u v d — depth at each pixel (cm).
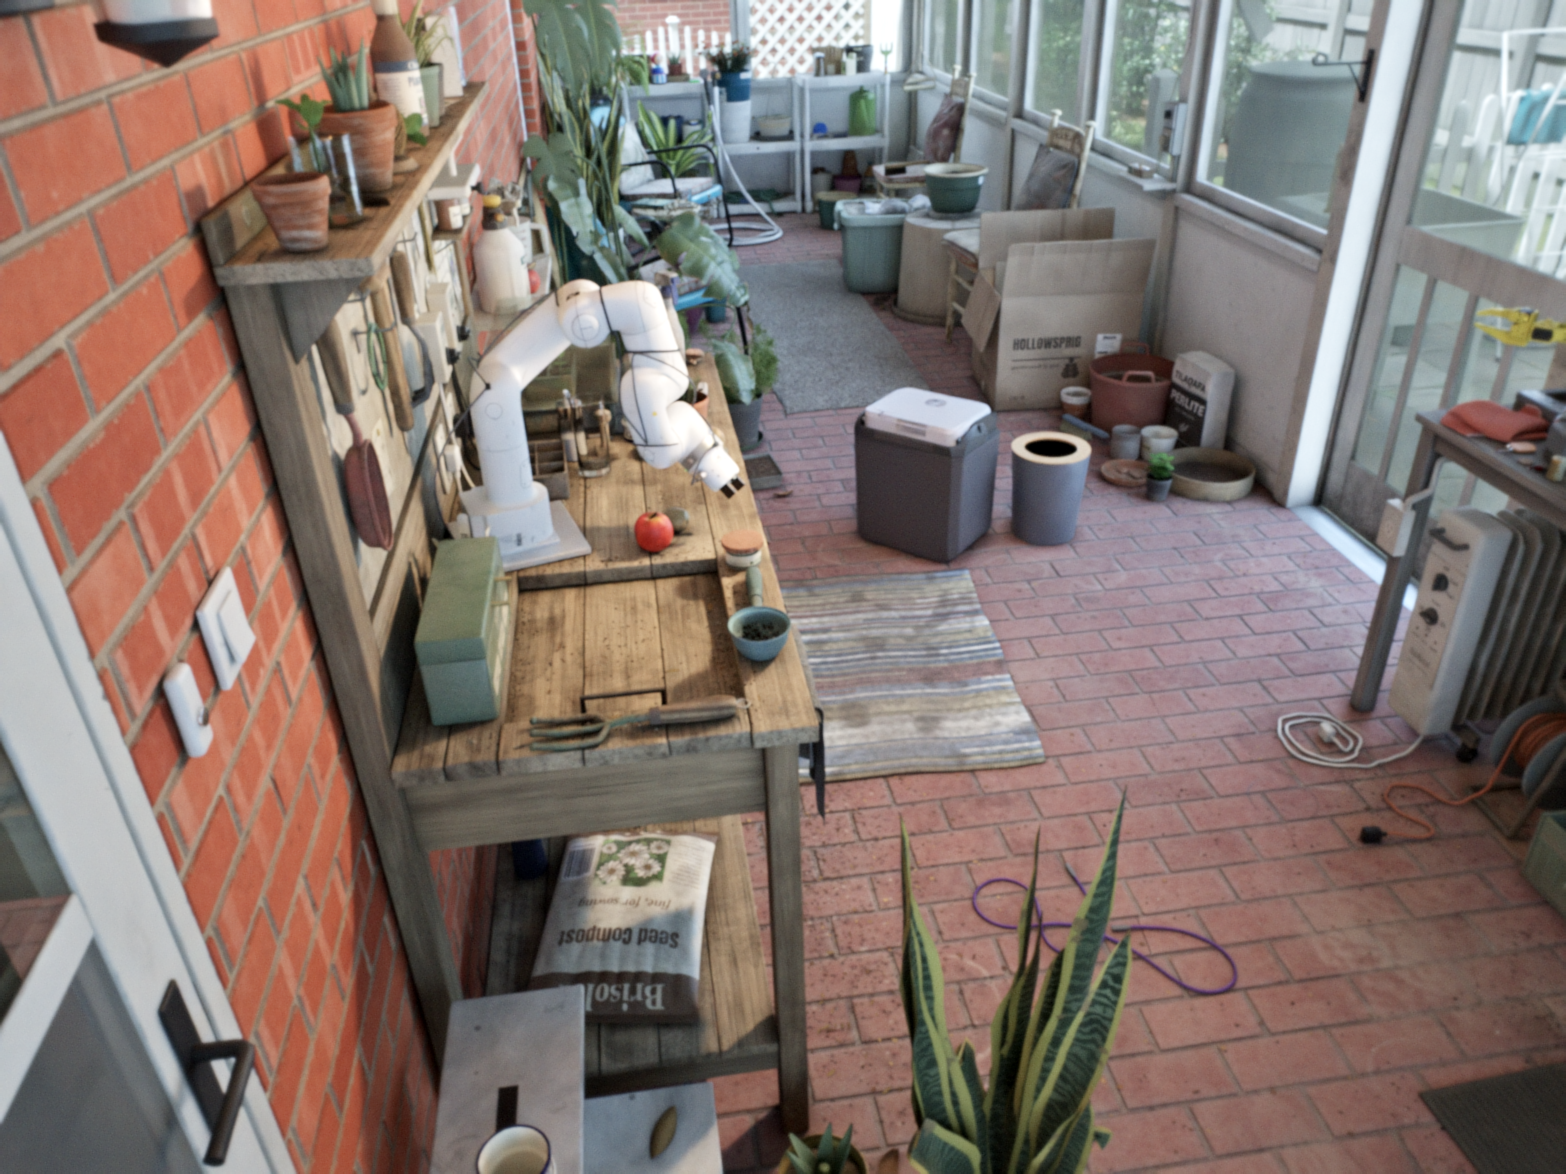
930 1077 151.5
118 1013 83.8
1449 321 327.2
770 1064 190.6
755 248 734.2
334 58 141.3
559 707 163.0
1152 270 484.2
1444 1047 209.3
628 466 227.3
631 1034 188.7
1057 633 332.9
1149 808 267.1
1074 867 251.4
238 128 128.8
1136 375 467.3
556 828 160.9
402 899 160.0
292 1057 116.3
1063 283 455.0
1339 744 281.7
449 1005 171.4
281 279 116.0
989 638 330.1
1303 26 374.7
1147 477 406.0
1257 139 407.9
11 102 80.0
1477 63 307.2
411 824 156.6
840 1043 214.0
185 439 105.1
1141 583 355.9
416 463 191.3
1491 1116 196.4
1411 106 331.5
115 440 90.8
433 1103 174.5
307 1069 120.7
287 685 126.2
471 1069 152.7
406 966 166.4
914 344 561.2
